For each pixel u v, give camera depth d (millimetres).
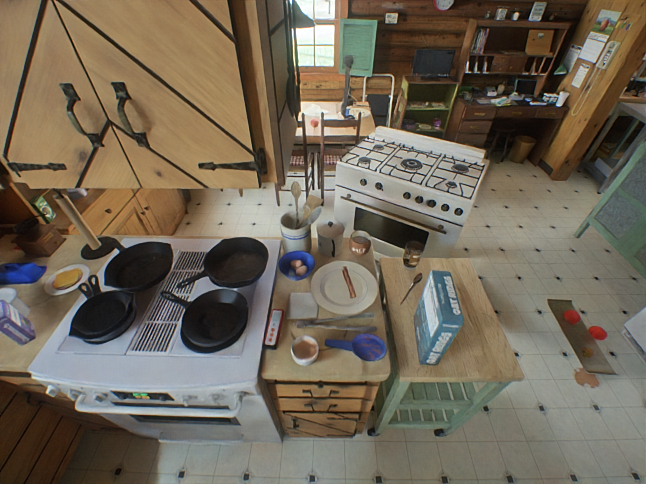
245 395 959
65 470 1368
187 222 2923
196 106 581
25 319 1013
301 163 2819
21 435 1163
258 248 1254
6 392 1109
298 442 1552
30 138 626
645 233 2099
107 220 1866
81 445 1528
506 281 2365
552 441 1543
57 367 917
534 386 1758
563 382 1772
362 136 2658
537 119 3722
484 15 3133
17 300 1036
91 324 992
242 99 569
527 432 1578
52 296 1141
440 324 827
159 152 648
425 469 1463
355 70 3408
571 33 3216
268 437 1414
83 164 670
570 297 2245
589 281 2361
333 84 3650
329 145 4192
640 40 2505
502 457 1495
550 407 1669
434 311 885
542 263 2511
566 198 3243
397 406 1239
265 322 1044
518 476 1435
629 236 2215
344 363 950
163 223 2528
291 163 2818
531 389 1745
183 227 2866
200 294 1130
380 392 1552
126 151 647
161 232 2507
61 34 494
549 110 3269
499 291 2291
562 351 1921
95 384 885
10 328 931
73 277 1182
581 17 3089
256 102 594
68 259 1291
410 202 1850
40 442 1246
